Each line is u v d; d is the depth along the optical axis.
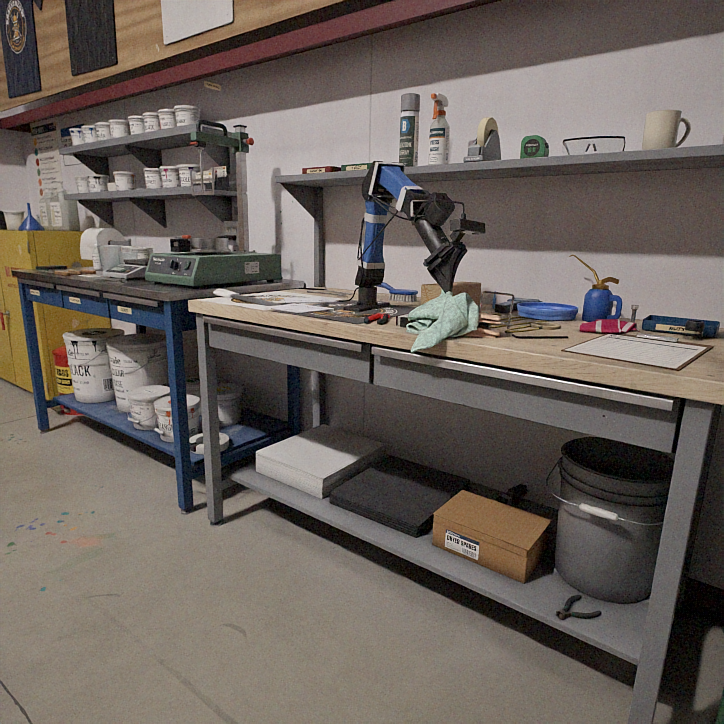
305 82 2.241
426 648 1.476
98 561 1.834
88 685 1.337
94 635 1.502
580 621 1.313
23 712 1.260
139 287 2.043
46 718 1.246
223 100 2.570
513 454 1.960
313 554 1.896
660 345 1.205
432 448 2.182
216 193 2.463
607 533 1.336
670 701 1.321
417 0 1.661
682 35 1.424
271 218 2.515
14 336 3.583
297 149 2.336
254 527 2.062
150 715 1.258
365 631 1.535
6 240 3.365
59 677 1.360
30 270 2.737
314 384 2.439
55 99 3.580
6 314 3.557
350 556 1.888
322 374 2.424
